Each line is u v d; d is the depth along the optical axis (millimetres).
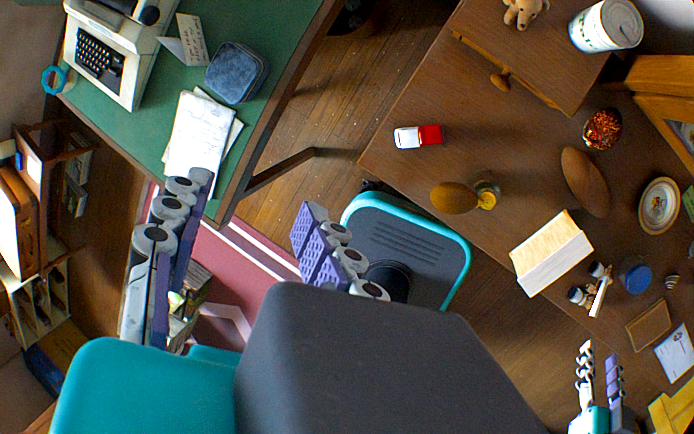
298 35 626
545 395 1524
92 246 2123
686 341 503
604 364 1369
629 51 402
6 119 1397
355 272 139
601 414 274
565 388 1477
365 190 1317
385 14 1184
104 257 2112
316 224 169
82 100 836
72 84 830
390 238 1213
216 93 712
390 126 571
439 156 565
